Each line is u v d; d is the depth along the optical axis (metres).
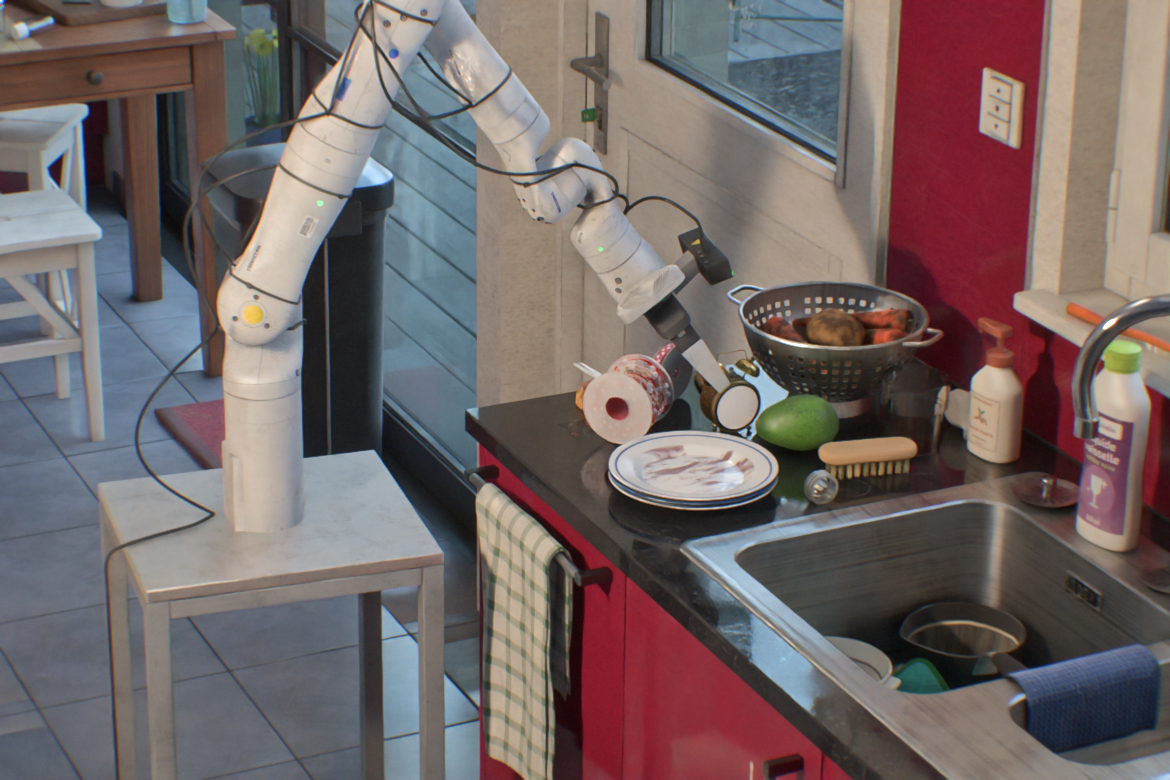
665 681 3.225
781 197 4.126
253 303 3.315
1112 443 3.189
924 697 2.906
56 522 5.438
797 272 4.116
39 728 4.696
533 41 4.658
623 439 3.502
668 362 3.606
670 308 3.427
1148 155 3.332
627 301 3.385
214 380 6.113
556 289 4.802
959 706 2.889
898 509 3.332
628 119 4.547
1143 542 3.252
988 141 3.542
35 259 5.617
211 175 5.308
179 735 4.679
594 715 3.425
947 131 3.625
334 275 5.301
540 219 3.361
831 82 8.308
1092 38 3.355
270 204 3.289
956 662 3.246
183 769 4.576
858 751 2.806
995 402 3.436
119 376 6.128
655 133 4.467
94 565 5.266
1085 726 2.955
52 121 6.310
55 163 7.245
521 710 3.505
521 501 3.532
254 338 3.335
